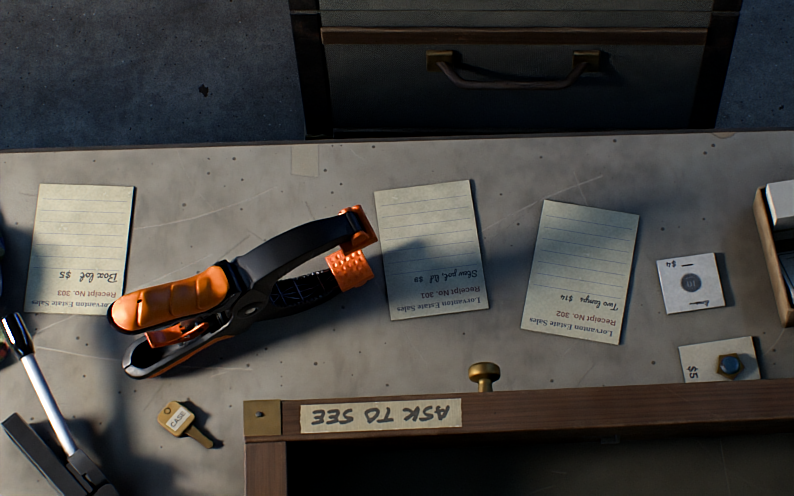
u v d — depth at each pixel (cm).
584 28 250.1
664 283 191.8
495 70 260.3
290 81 285.5
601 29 250.0
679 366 189.0
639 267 192.9
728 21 248.0
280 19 289.3
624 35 250.6
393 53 257.0
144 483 186.1
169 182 197.6
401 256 193.8
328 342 190.9
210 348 191.0
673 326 190.5
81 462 183.0
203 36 288.6
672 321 190.7
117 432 188.0
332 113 271.1
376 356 190.2
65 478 182.6
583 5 246.0
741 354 189.0
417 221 195.1
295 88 285.1
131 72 286.8
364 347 190.6
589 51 255.1
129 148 199.1
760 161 196.8
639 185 196.1
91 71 287.0
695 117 269.7
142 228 195.9
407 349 190.4
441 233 194.6
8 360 191.0
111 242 195.2
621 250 193.4
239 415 188.4
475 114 270.7
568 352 189.8
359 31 251.0
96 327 192.1
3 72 287.4
